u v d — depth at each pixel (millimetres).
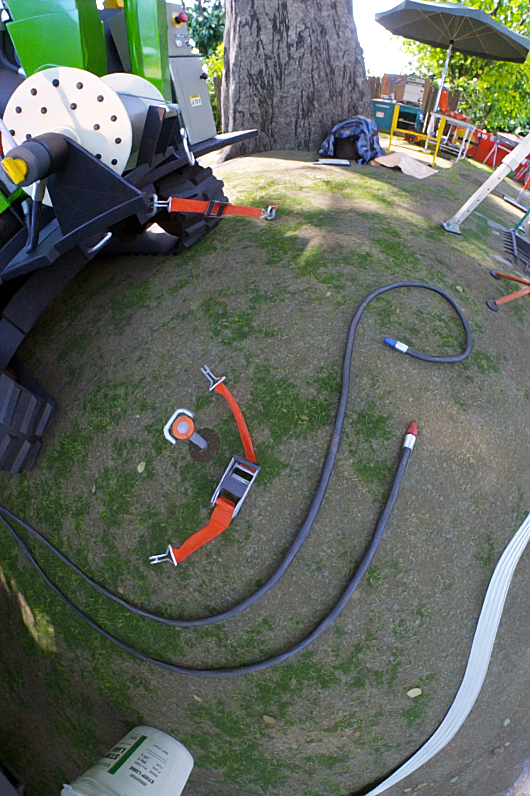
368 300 802
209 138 510
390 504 621
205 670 494
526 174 2136
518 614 527
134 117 164
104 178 204
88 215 260
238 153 1669
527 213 947
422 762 357
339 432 672
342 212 1051
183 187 610
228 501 633
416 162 1466
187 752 376
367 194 1145
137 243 970
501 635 512
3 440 422
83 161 148
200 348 768
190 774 338
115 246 1002
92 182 198
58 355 817
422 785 314
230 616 545
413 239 978
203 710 453
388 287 827
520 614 526
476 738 377
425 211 1119
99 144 146
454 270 912
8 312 480
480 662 473
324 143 1442
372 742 412
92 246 373
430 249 956
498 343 792
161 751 319
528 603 534
